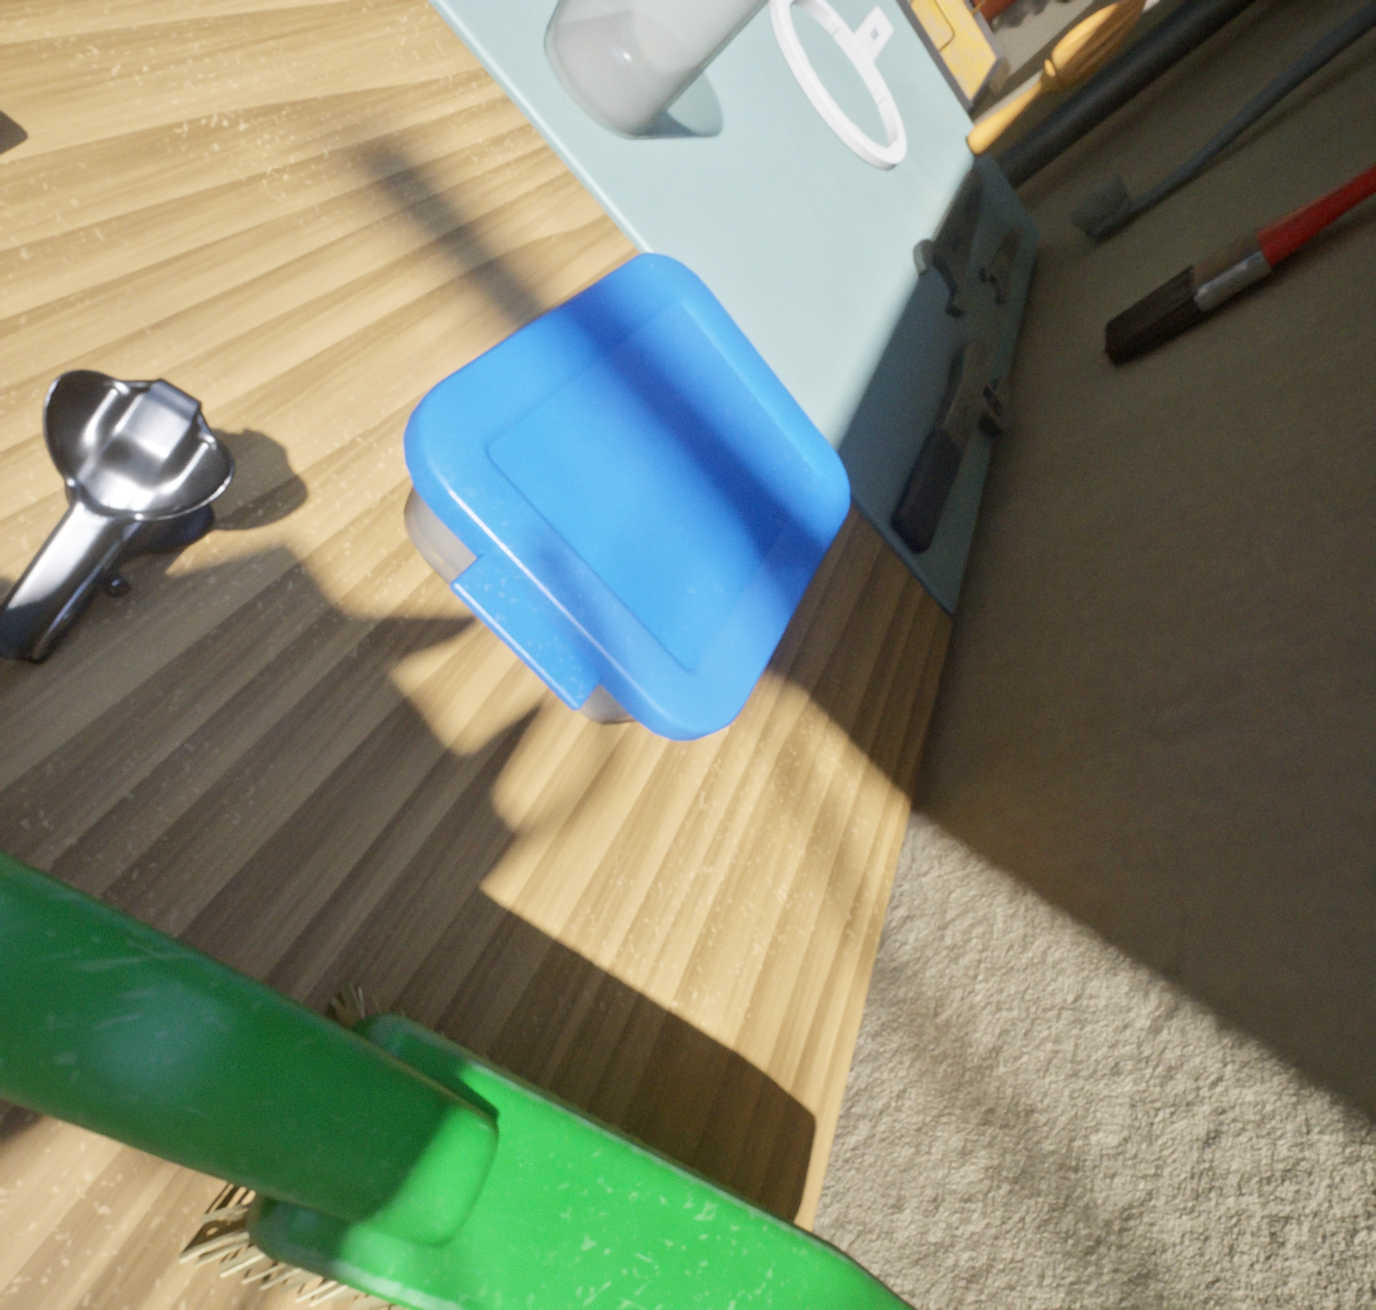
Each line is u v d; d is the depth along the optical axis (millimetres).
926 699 390
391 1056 126
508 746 231
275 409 217
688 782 271
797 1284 166
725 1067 244
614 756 254
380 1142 117
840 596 369
